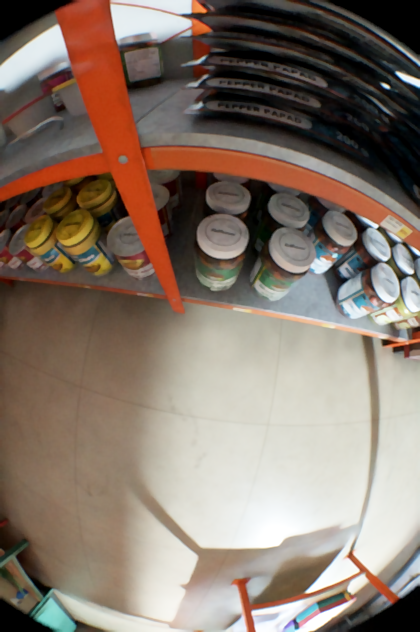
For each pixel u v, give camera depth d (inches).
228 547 14.70
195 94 5.22
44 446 18.21
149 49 3.35
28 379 20.55
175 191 17.04
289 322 22.66
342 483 16.82
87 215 12.38
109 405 20.23
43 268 18.27
